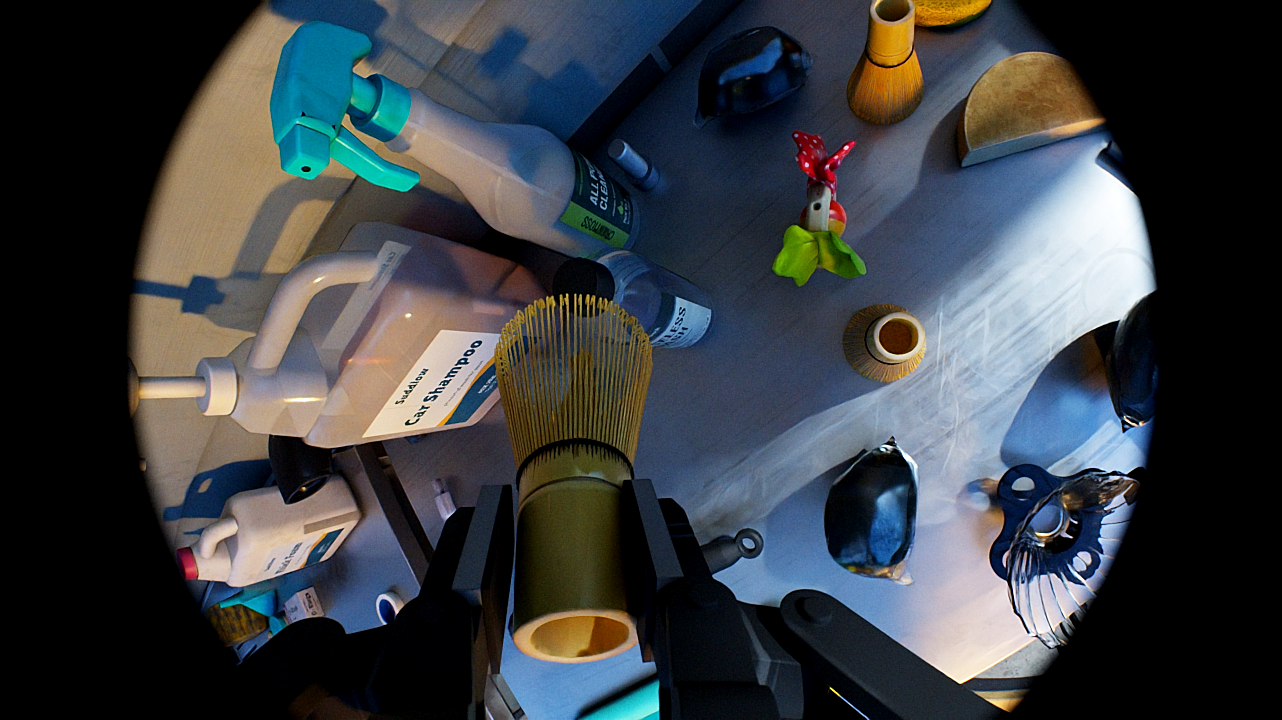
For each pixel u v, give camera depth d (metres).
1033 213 0.304
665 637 0.073
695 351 0.414
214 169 0.259
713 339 0.407
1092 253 0.286
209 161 0.253
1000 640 0.301
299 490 0.419
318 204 0.332
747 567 0.388
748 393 0.393
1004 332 0.313
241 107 0.242
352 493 0.618
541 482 0.112
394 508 0.612
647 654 0.084
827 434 0.365
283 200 0.311
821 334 0.369
